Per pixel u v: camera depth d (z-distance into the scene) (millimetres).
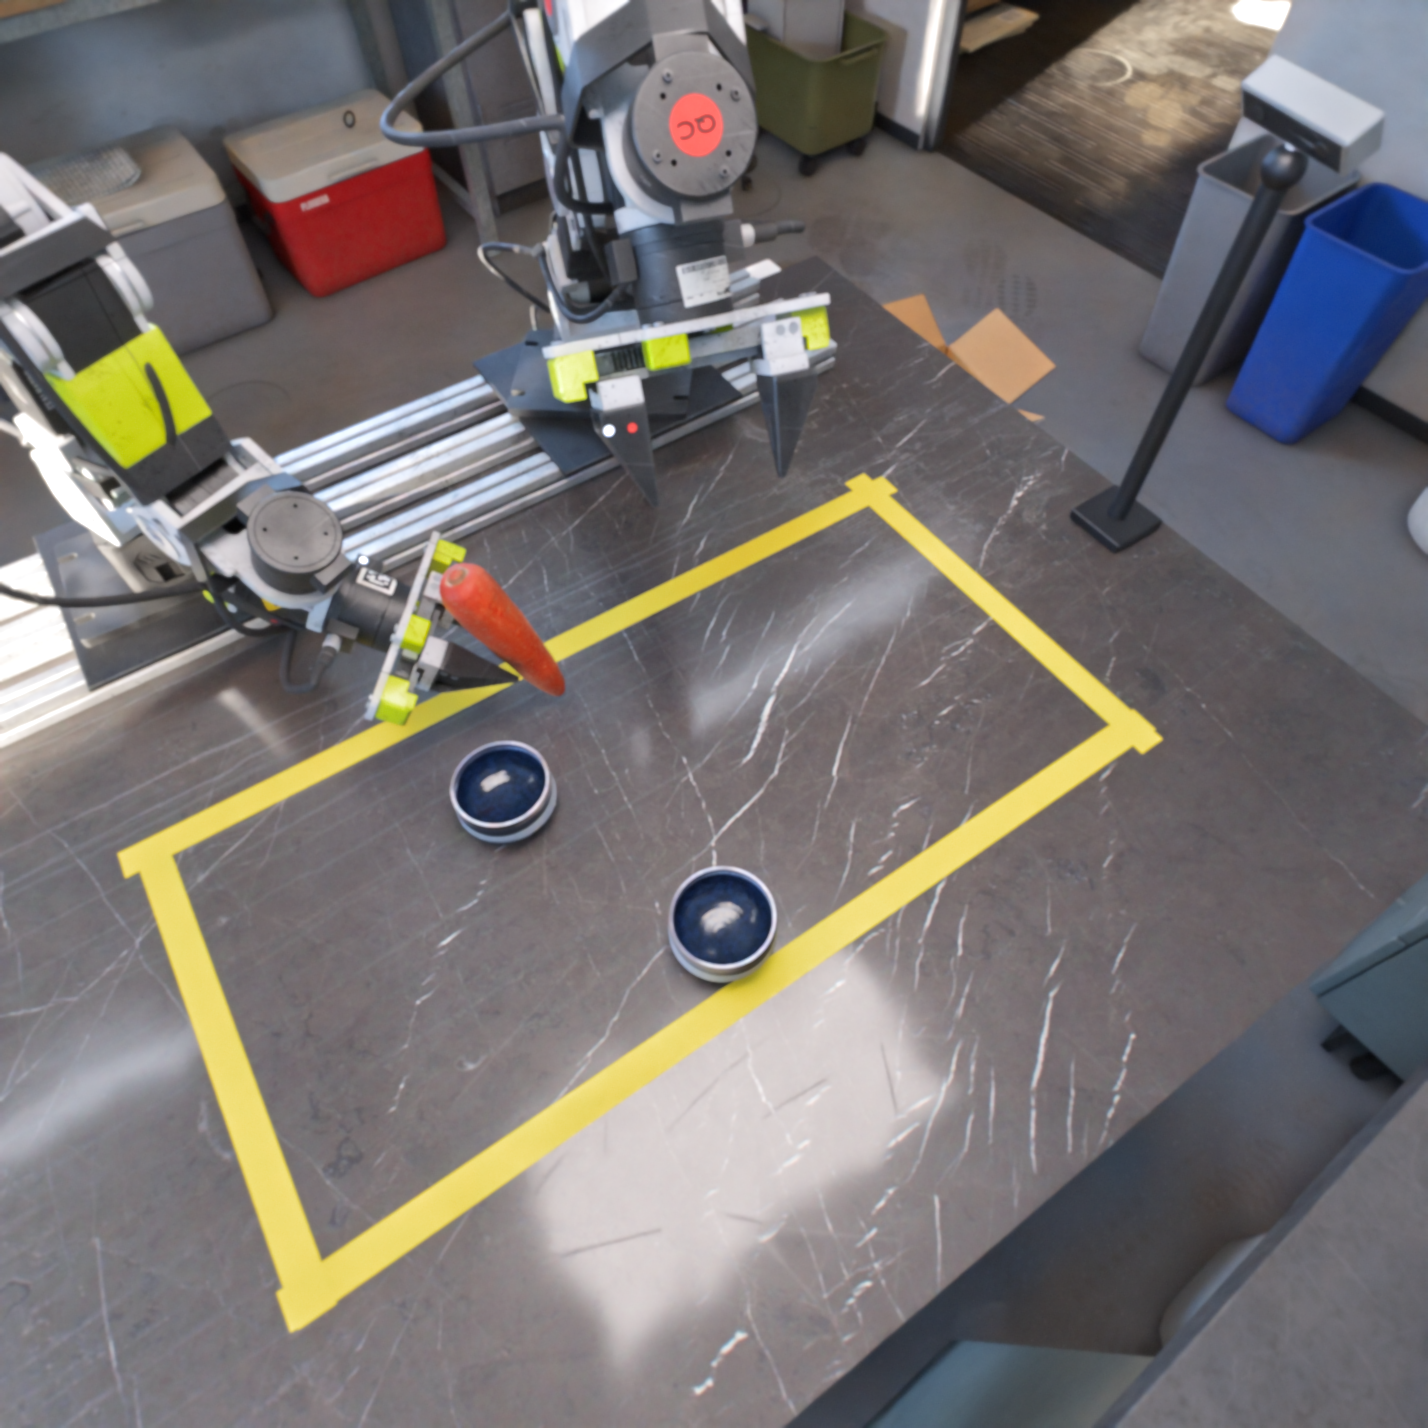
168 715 785
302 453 916
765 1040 633
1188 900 683
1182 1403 508
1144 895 685
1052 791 733
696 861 705
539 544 886
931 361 1027
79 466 670
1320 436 2241
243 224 2826
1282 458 2201
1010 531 886
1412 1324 526
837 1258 562
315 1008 649
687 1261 562
